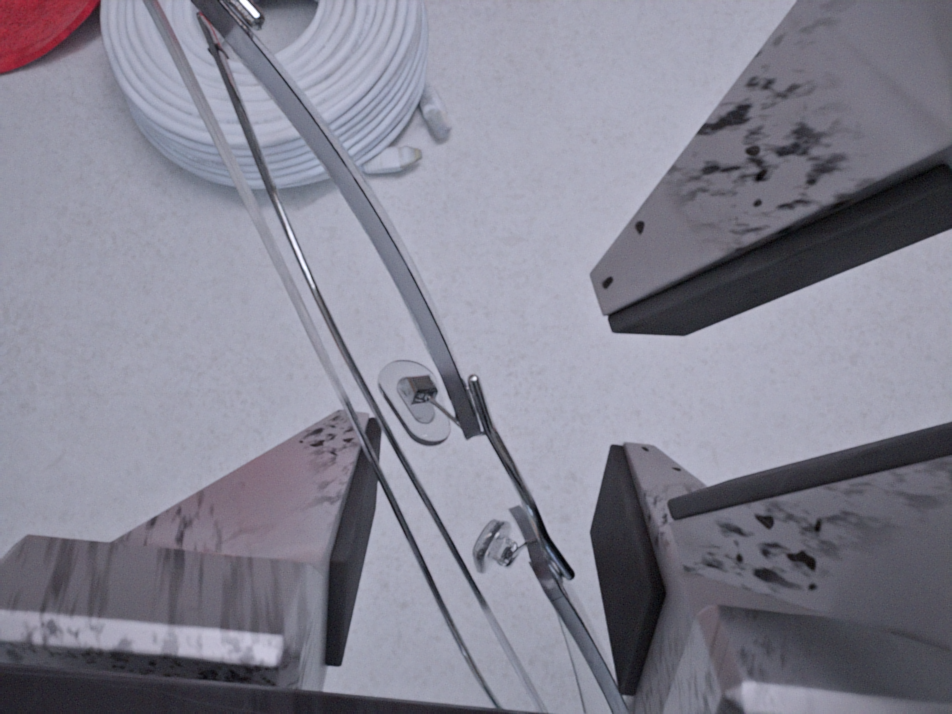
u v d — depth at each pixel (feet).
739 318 1.285
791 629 0.227
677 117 1.376
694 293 0.226
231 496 0.277
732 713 0.207
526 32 1.433
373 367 1.301
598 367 1.279
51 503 1.278
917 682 0.215
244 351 1.320
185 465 1.280
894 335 1.264
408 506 1.244
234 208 1.383
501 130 1.390
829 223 0.201
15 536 1.268
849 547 0.194
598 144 1.373
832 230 0.201
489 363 1.291
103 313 1.350
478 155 1.381
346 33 1.253
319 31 1.259
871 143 0.185
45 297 1.363
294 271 1.349
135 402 1.310
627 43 1.416
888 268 1.291
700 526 0.223
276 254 0.282
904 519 0.184
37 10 1.488
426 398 0.313
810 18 0.194
